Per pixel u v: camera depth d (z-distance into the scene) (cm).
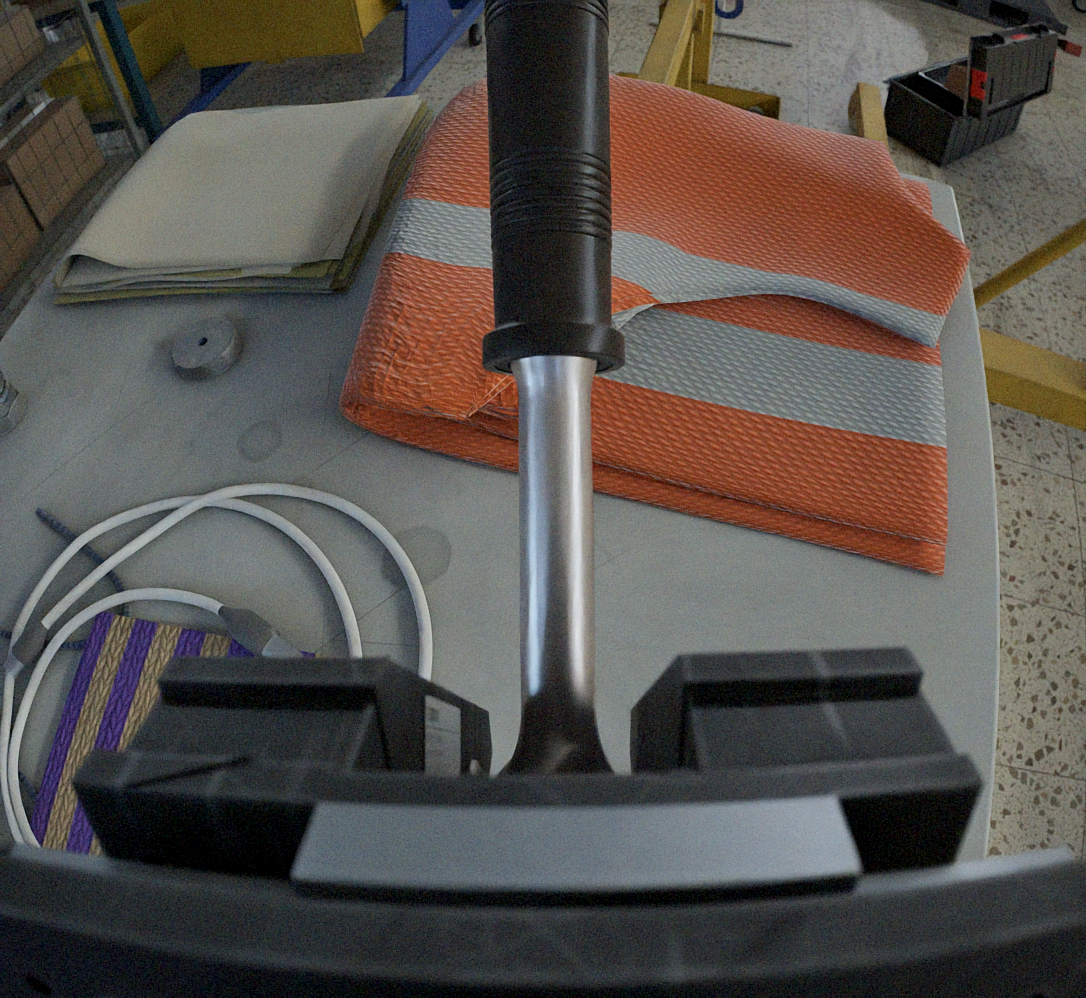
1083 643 116.1
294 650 32.1
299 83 208.6
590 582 15.4
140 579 35.8
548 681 15.2
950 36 221.0
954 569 33.8
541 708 15.3
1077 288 154.9
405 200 38.9
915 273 39.3
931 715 7.1
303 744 7.2
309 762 6.4
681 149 41.9
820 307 39.8
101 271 43.9
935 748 6.6
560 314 14.2
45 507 38.3
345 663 8.1
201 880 5.9
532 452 15.0
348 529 36.3
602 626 33.6
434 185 38.9
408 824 5.7
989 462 36.3
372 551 35.7
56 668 33.9
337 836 5.6
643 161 41.5
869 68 202.3
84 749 31.6
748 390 37.6
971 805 5.8
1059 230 165.2
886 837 5.9
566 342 14.0
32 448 40.3
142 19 188.0
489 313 35.1
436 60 184.2
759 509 35.4
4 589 36.1
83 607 35.3
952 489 35.7
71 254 41.8
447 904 5.3
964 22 230.0
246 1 147.6
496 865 5.3
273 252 42.4
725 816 5.7
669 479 35.9
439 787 6.1
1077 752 108.0
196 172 47.3
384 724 8.0
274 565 35.7
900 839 5.9
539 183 13.9
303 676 7.9
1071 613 118.7
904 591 33.5
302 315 42.9
